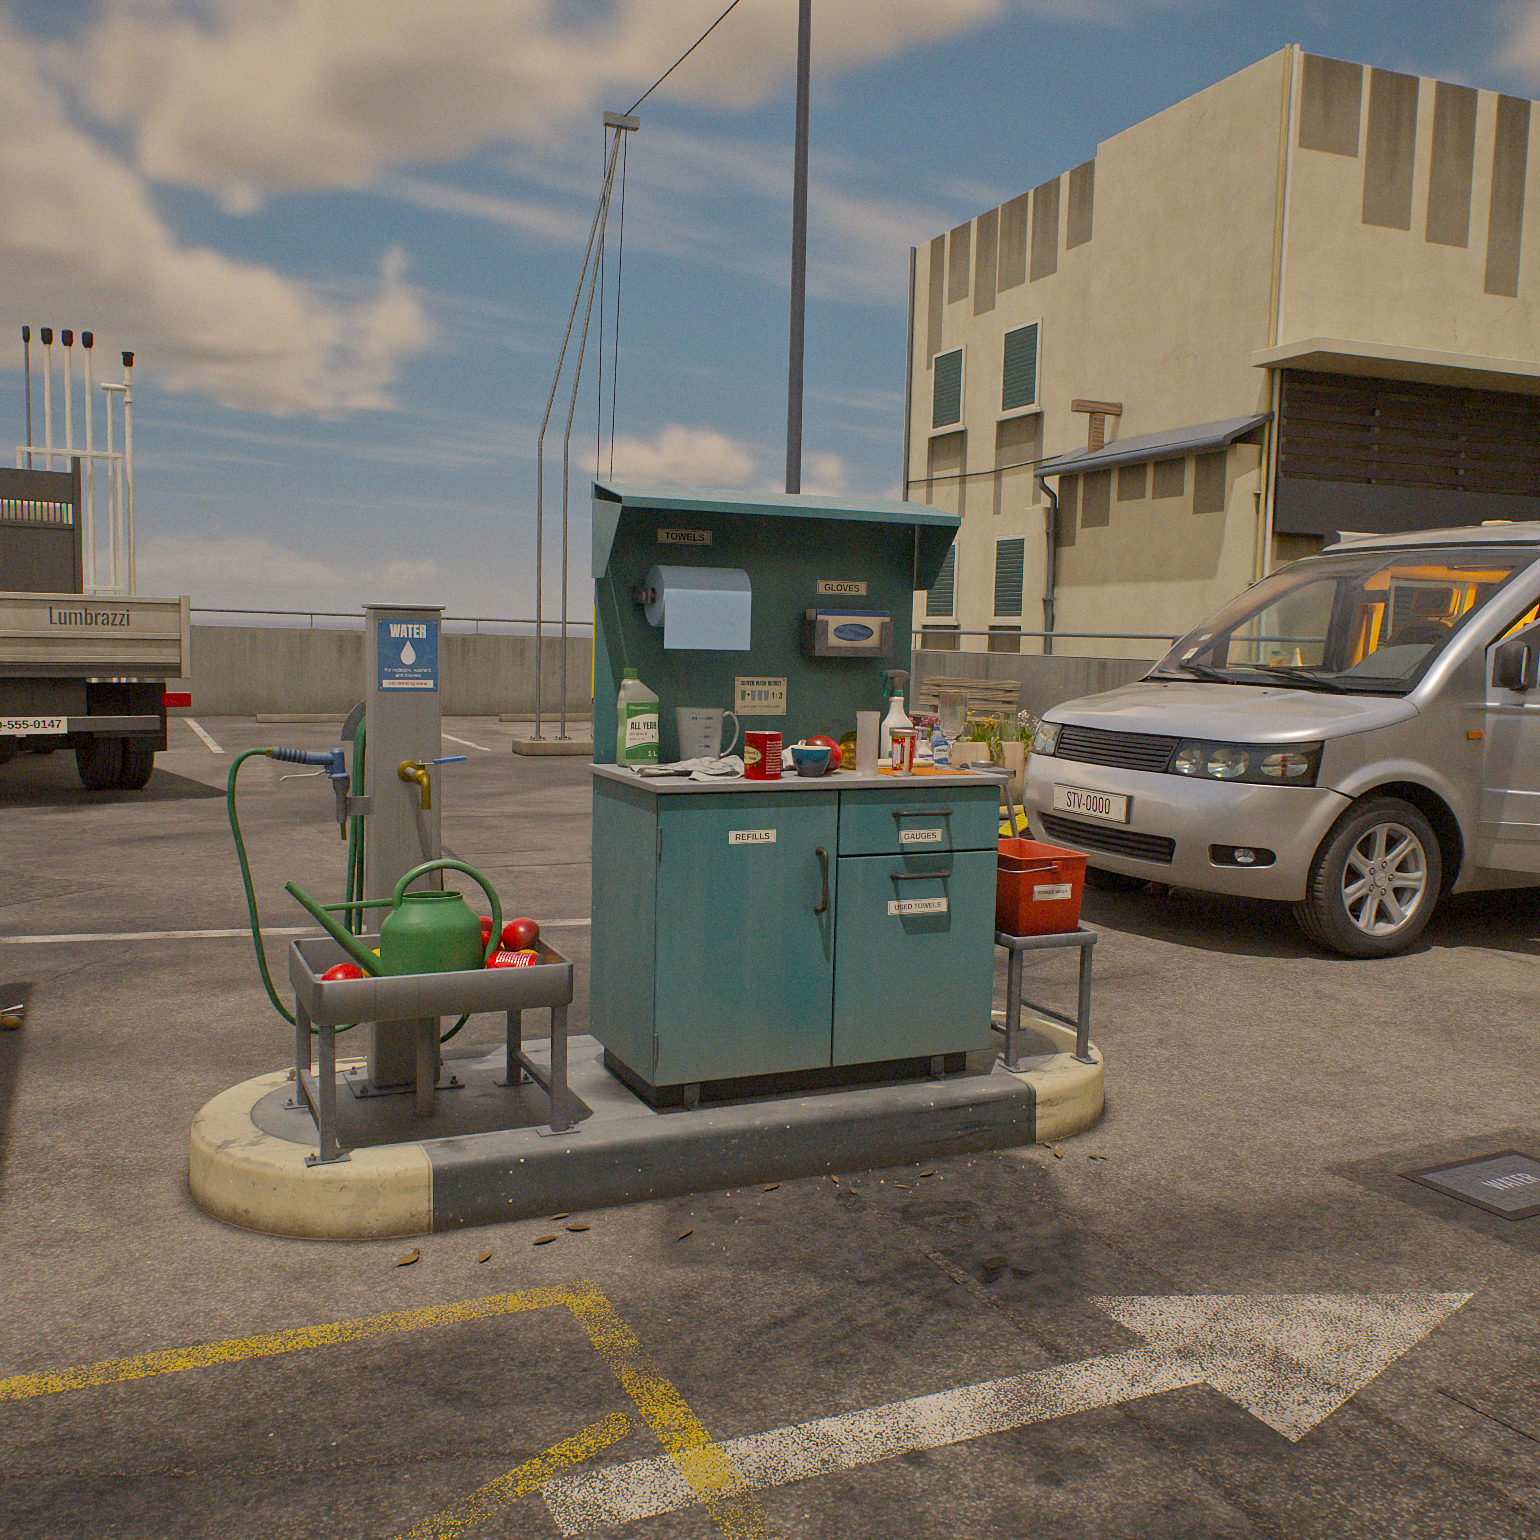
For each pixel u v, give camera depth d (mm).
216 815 9549
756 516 3871
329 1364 2540
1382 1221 3283
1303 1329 2751
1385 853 6113
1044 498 19995
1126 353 17800
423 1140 3222
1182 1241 3148
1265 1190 3452
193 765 12726
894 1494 2197
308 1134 3242
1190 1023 4943
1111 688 13552
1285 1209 3339
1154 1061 4487
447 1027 4675
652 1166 3300
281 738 15829
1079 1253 3068
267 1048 4399
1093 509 17882
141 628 9951
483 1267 2938
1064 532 18477
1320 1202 3386
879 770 3754
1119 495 17382
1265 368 15525
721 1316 2753
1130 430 17746
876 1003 3620
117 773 10679
